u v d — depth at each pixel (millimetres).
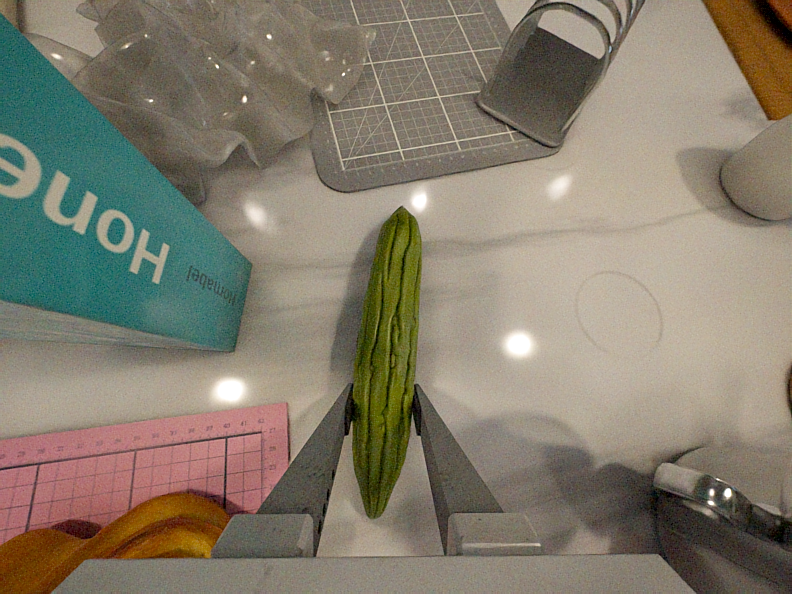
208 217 213
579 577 59
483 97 254
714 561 144
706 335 216
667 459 189
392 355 159
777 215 238
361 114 247
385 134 243
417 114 252
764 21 327
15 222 71
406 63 268
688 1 331
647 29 312
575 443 188
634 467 186
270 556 69
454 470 102
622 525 176
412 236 186
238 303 188
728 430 197
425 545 166
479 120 255
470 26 288
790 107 290
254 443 172
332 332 196
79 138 84
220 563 60
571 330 209
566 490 179
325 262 210
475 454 181
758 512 135
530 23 242
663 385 203
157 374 181
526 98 259
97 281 92
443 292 210
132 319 107
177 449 168
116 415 173
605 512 178
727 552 140
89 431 167
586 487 181
